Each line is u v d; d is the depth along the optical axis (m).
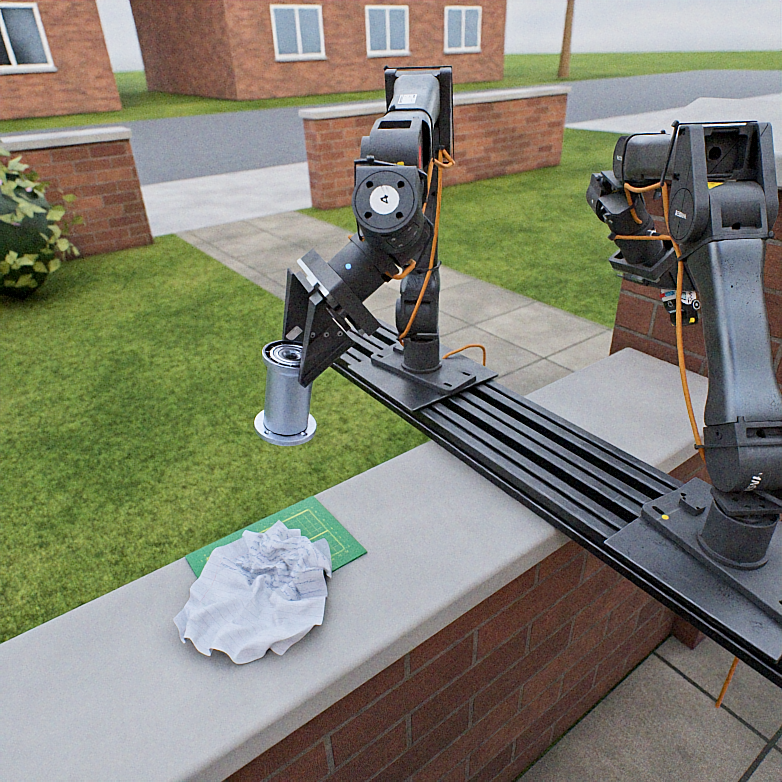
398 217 0.535
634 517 0.711
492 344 2.661
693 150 0.608
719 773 1.091
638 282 0.928
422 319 0.922
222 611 0.634
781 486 0.583
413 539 0.738
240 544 0.706
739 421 0.577
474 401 0.940
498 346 2.641
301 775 0.650
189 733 0.536
